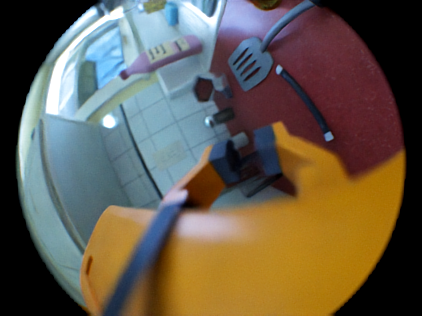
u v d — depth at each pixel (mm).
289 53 87
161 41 316
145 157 418
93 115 371
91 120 371
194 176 54
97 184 284
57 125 145
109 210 59
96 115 374
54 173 120
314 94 93
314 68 72
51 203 95
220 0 76
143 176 422
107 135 386
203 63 329
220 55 215
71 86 981
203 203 59
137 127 404
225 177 63
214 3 95
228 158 57
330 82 65
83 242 132
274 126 50
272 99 168
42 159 89
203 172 57
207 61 277
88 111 345
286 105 147
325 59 52
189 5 137
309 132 130
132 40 320
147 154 418
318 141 121
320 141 117
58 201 116
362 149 57
